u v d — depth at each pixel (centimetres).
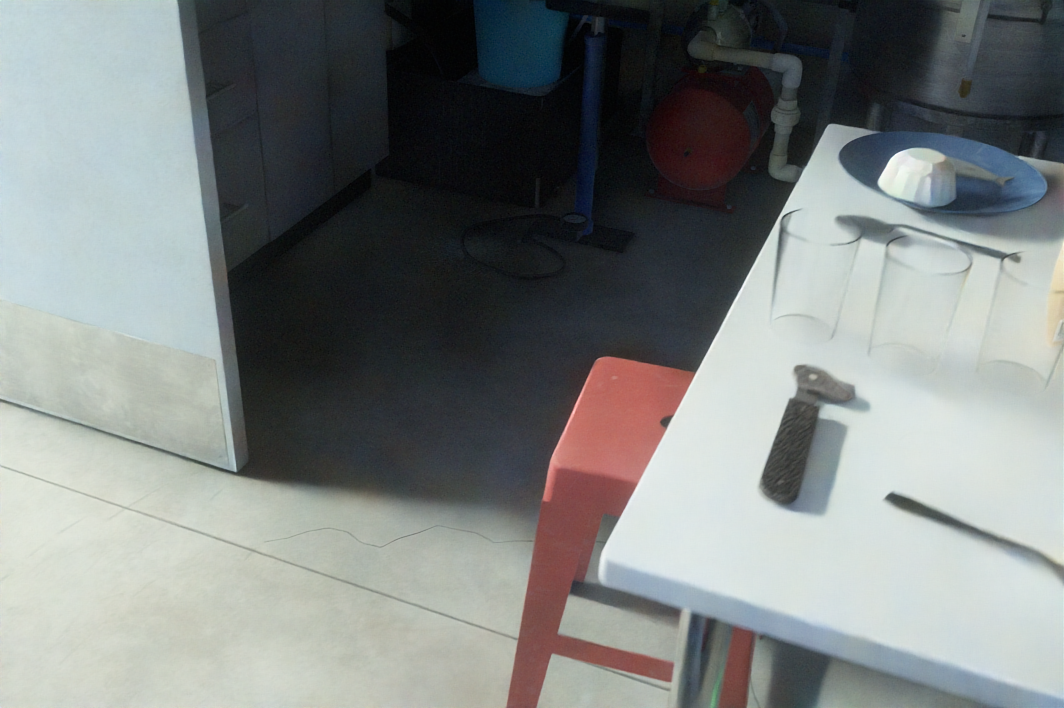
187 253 177.5
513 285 260.4
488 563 183.9
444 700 160.4
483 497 197.6
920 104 268.8
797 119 263.8
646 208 297.2
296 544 185.9
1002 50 254.5
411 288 257.5
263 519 190.7
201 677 162.2
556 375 230.2
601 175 313.7
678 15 349.4
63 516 189.4
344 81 264.5
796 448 87.9
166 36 158.5
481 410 219.1
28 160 180.8
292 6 237.5
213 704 158.3
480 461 205.9
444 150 295.3
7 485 195.5
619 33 322.8
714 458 88.0
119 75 165.2
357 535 188.3
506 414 218.3
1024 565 79.2
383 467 203.5
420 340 239.3
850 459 88.5
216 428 195.2
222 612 172.8
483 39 281.1
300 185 257.3
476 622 173.0
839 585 76.8
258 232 245.9
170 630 169.4
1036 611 75.5
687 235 285.0
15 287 197.3
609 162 321.4
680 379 149.4
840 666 168.4
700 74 290.4
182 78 161.1
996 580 77.8
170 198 173.2
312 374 227.2
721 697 142.4
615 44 320.8
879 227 122.1
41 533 185.8
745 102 288.8
